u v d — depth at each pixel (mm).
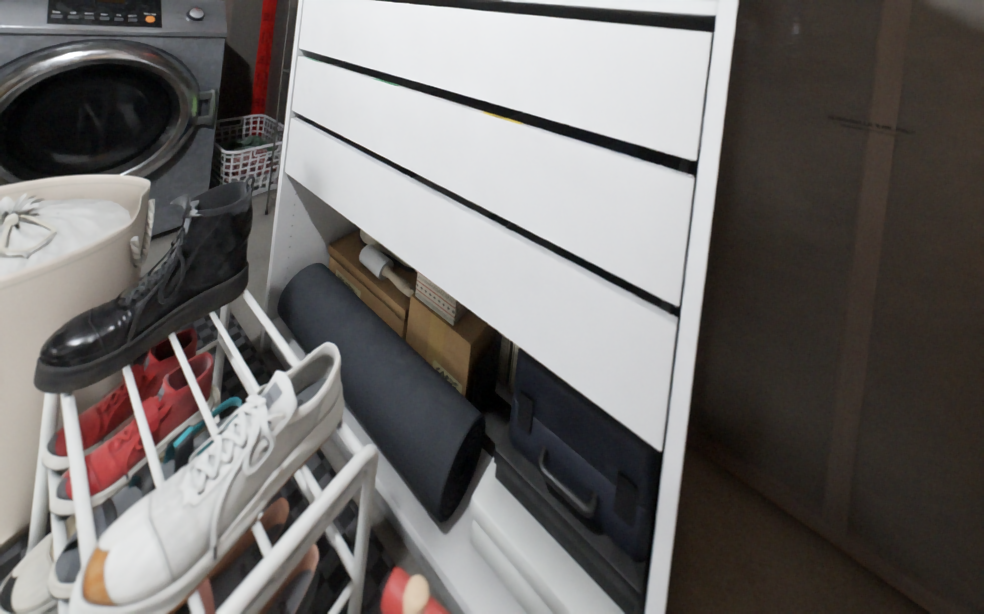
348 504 671
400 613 278
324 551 611
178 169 1353
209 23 1392
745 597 628
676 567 654
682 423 391
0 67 994
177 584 344
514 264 529
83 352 520
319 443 477
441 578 567
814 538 715
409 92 687
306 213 1023
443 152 626
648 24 881
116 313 566
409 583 288
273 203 1655
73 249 648
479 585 556
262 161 1835
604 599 507
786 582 651
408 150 678
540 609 523
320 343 823
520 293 520
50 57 1032
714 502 754
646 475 509
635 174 439
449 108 624
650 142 431
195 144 1391
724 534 706
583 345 463
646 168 432
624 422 428
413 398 694
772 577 655
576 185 481
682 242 405
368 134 753
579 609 496
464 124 602
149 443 465
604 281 462
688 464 816
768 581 650
